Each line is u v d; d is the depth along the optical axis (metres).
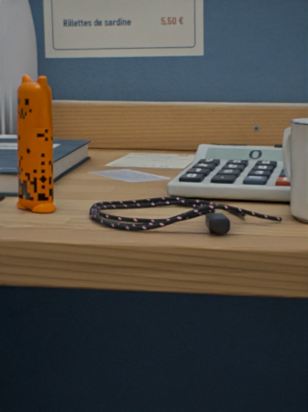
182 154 1.137
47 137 0.704
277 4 1.146
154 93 1.186
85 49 1.187
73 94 1.200
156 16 1.167
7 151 0.946
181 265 0.602
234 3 1.153
